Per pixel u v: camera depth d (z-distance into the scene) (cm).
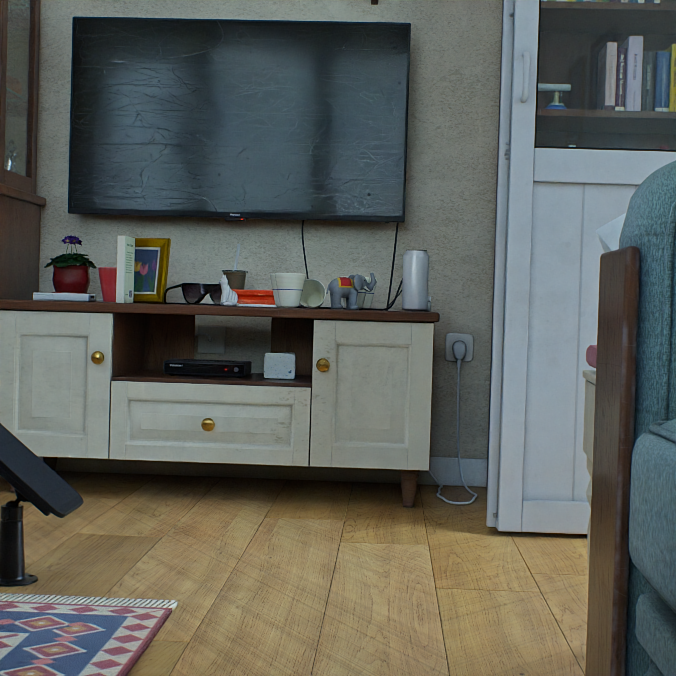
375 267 346.7
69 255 330.8
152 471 349.9
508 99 271.8
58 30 349.5
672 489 60.3
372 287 312.6
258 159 338.3
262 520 281.1
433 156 345.1
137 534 259.4
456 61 344.2
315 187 337.7
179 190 339.6
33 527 263.8
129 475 347.0
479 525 282.9
